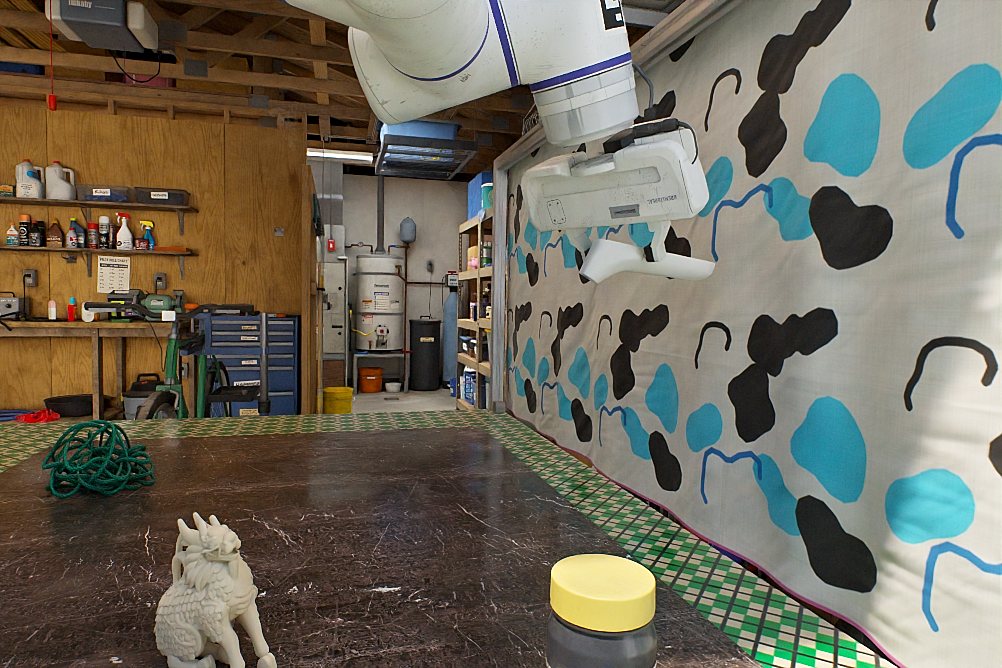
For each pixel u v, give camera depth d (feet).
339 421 4.719
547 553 2.309
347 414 5.008
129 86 15.381
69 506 2.725
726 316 2.373
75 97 15.029
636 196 1.962
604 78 1.813
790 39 2.068
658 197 1.915
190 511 2.689
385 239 24.886
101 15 9.001
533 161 4.639
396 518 2.649
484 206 17.110
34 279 14.795
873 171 1.750
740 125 2.304
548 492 3.047
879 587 1.716
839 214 1.856
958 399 1.481
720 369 2.402
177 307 14.661
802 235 1.991
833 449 1.885
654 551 2.354
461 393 22.011
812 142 1.948
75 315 13.916
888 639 1.670
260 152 16.046
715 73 2.449
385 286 23.029
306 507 2.767
